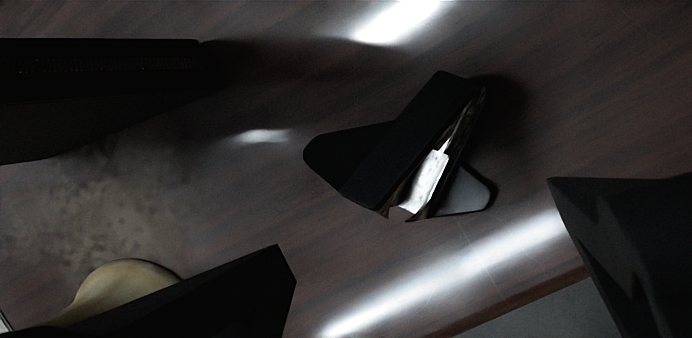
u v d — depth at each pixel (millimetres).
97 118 303
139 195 351
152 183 346
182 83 300
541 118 254
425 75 272
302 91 298
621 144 242
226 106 318
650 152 238
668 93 233
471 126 261
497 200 266
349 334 305
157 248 350
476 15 259
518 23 252
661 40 232
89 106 276
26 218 393
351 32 284
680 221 73
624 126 241
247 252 325
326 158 238
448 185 271
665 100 234
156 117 338
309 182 303
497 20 256
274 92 305
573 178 138
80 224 374
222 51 315
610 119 243
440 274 281
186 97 312
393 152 239
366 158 240
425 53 270
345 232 299
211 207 331
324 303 309
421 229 282
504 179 263
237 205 323
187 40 308
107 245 366
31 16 368
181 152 334
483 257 272
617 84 240
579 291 1099
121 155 353
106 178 359
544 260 261
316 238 306
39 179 384
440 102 243
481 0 257
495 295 272
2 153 321
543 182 257
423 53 271
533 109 254
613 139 243
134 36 337
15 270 405
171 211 343
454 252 277
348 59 286
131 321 115
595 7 240
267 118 309
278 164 310
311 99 297
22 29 373
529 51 252
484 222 269
